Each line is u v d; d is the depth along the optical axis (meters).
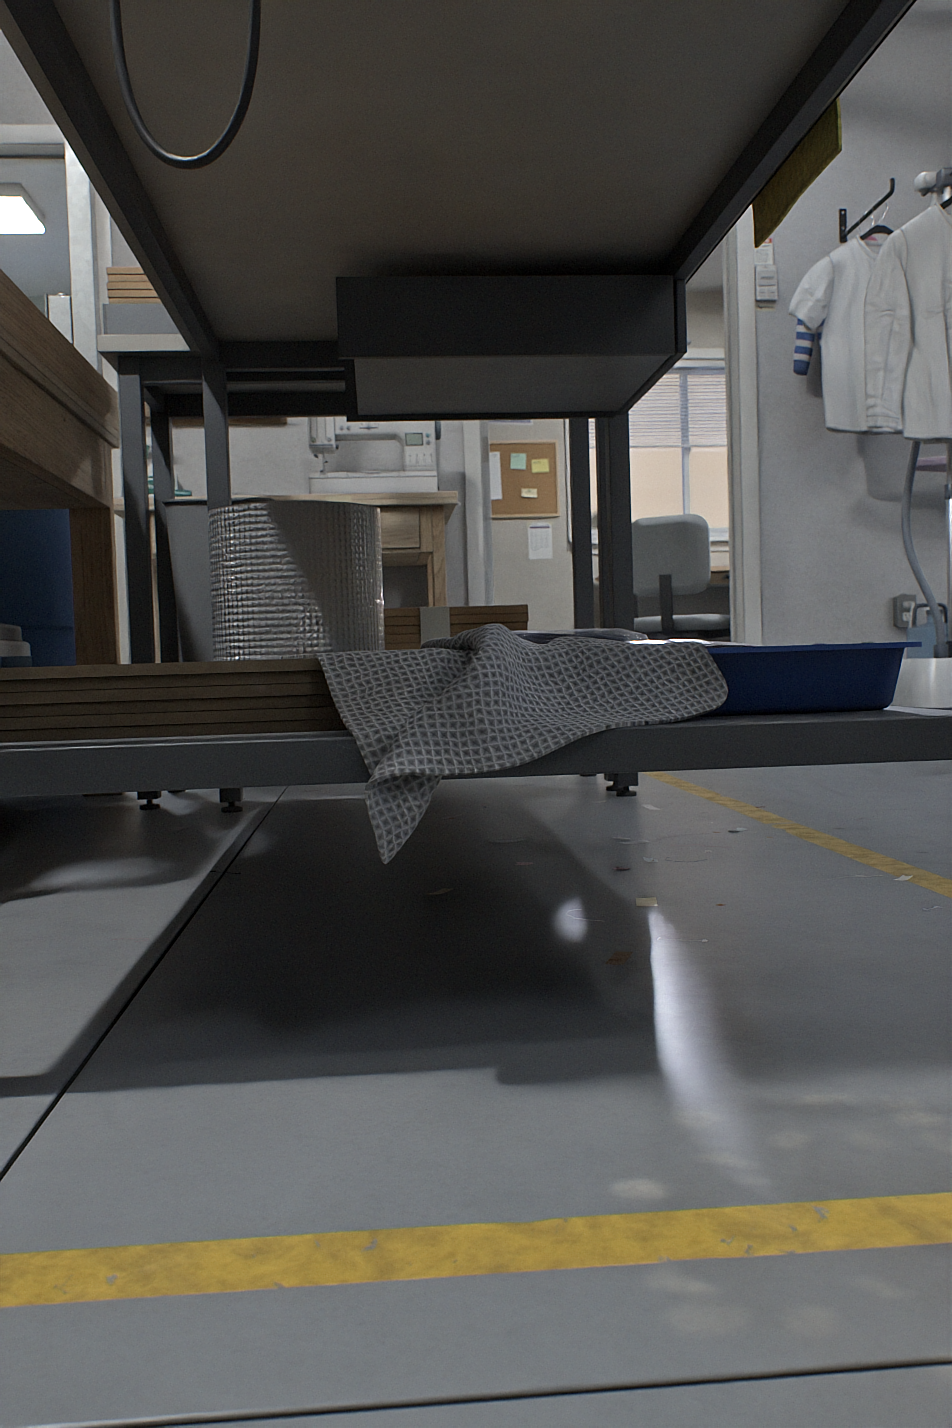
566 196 1.582
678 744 0.791
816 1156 0.638
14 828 2.125
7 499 2.455
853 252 3.945
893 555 4.341
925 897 1.292
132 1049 0.855
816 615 4.327
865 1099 0.716
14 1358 0.472
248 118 1.330
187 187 1.514
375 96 1.288
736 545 4.351
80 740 0.830
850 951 1.070
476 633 0.840
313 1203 0.600
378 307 1.761
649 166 1.494
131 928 1.261
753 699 0.883
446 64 1.224
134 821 2.171
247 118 1.330
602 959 1.069
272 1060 0.822
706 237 1.638
